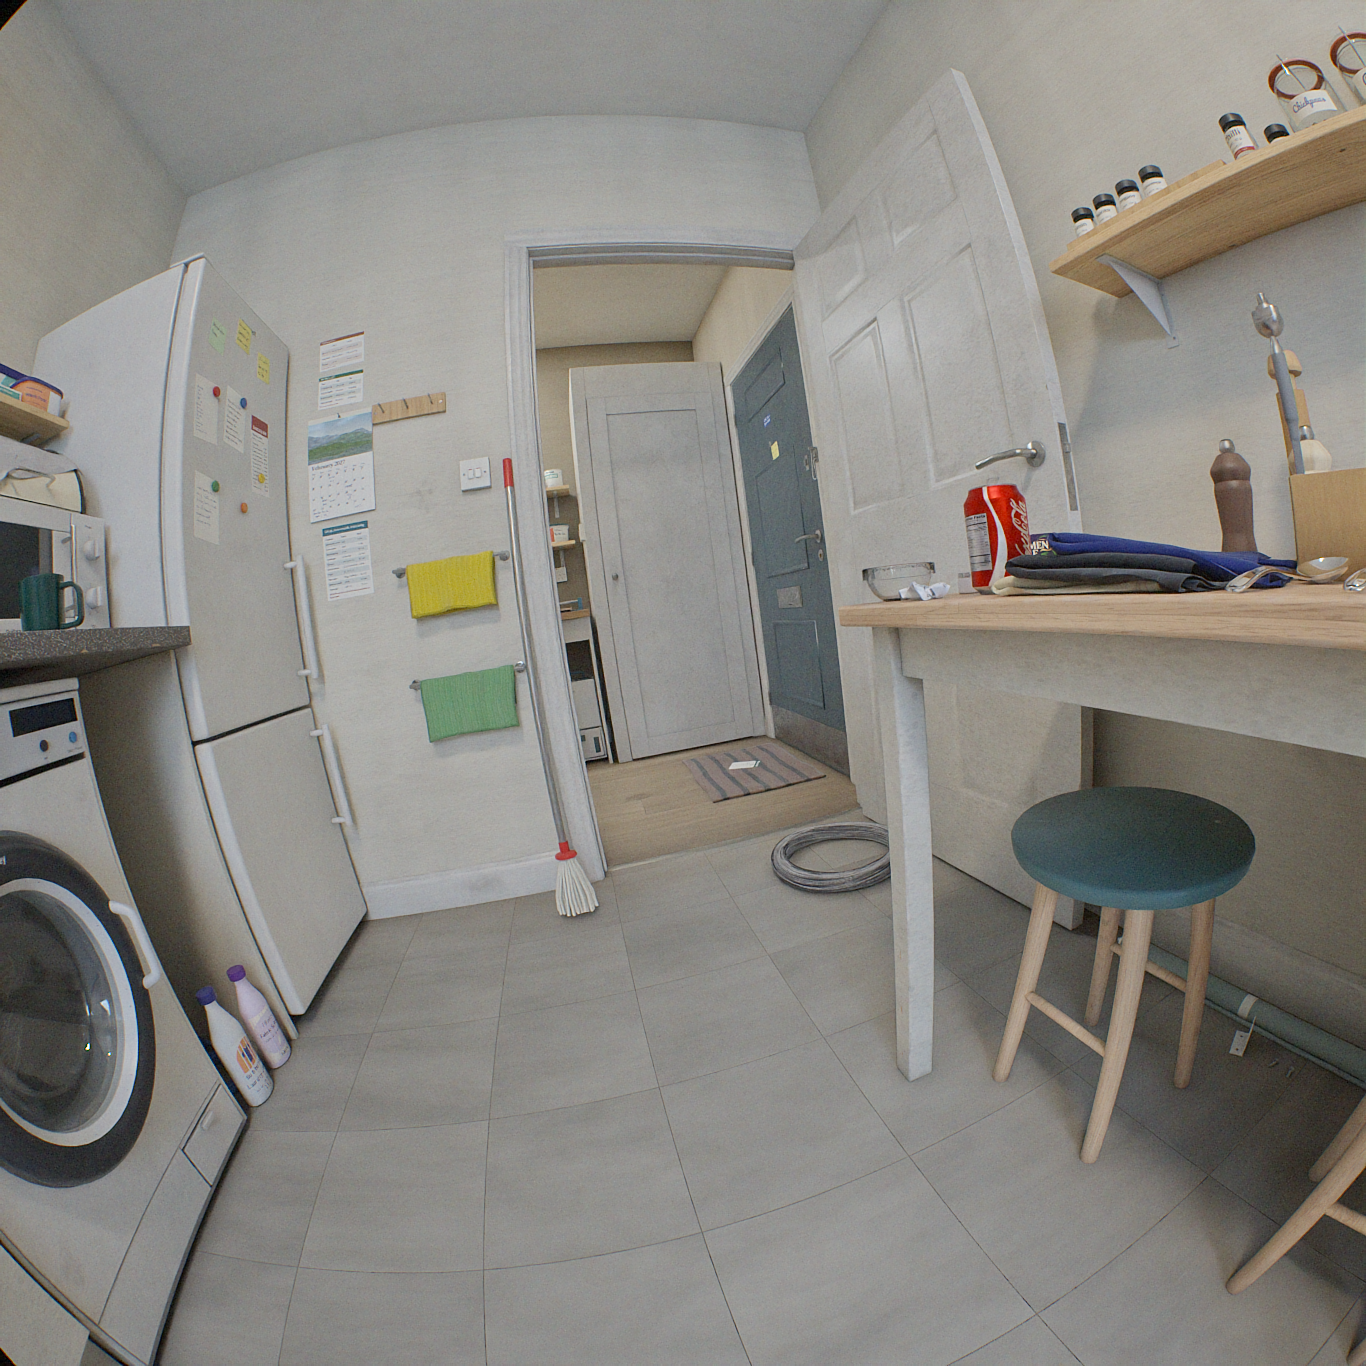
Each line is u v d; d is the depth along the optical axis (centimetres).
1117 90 56.5
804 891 147.7
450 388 137.9
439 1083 81.0
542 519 151.8
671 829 203.5
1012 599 42.3
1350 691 20.9
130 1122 30.6
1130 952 52.0
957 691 136.8
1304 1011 60.8
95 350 56.6
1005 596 47.1
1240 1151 44.5
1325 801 61.7
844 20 100.4
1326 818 61.4
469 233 131.0
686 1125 73.9
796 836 173.4
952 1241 47.8
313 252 114.1
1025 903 121.1
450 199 126.4
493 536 147.8
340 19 56.1
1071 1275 38.0
